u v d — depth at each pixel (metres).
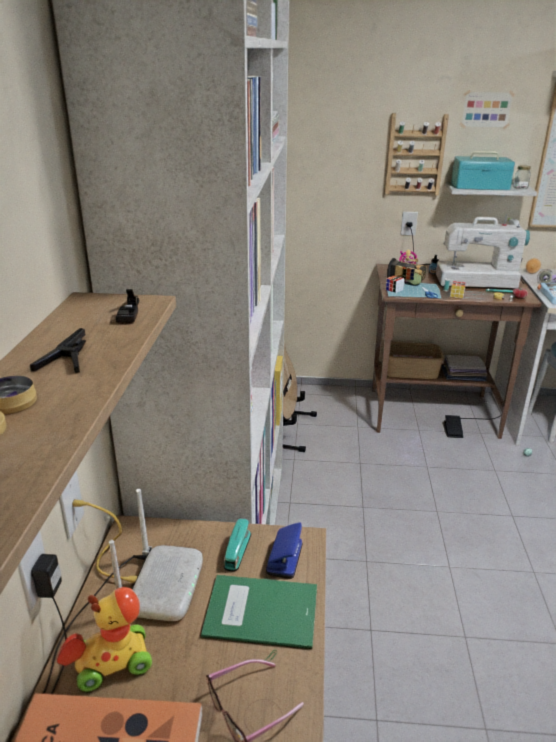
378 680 1.909
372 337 3.420
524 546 2.431
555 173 2.926
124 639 1.061
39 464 0.688
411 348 3.366
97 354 0.934
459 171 2.817
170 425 1.379
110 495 1.442
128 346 0.960
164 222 1.165
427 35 2.726
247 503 1.466
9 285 0.934
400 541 2.449
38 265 1.026
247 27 1.166
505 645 2.026
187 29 1.012
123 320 1.033
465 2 2.658
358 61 2.795
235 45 1.018
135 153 1.111
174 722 0.970
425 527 2.522
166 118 1.079
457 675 1.927
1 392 0.824
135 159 1.116
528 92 2.799
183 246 1.184
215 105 1.063
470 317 2.811
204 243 1.178
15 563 0.575
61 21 1.021
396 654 1.992
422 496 2.696
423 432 3.146
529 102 2.817
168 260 1.200
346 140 2.955
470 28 2.701
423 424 3.214
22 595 1.021
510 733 1.766
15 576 0.994
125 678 1.078
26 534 0.595
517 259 2.833
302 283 3.306
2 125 0.893
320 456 2.953
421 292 2.827
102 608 1.024
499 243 2.806
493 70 2.769
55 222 1.083
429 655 1.990
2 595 0.955
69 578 1.218
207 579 1.280
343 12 2.711
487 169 2.791
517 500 2.679
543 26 2.676
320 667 1.101
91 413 0.784
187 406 1.352
